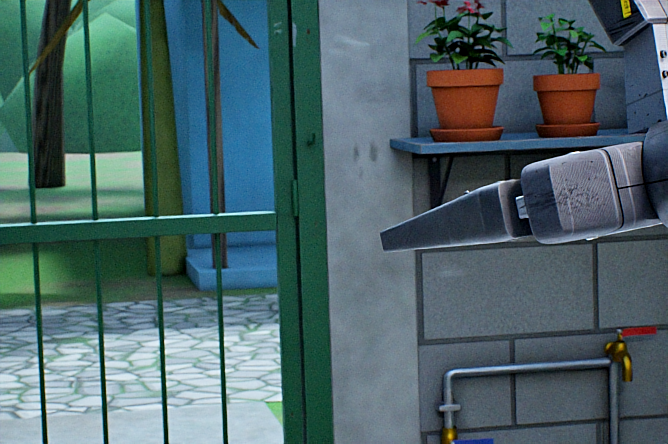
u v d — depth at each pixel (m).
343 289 3.837
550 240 0.787
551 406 3.950
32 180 3.716
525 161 3.890
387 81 3.813
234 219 3.786
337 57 3.788
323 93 3.790
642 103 0.816
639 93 0.816
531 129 3.887
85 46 3.711
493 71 3.567
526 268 3.913
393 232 0.857
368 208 3.830
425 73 3.833
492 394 3.924
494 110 3.615
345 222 3.824
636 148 0.802
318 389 3.842
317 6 3.766
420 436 3.907
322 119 3.796
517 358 3.925
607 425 3.980
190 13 10.941
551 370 3.942
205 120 11.017
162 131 10.526
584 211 0.783
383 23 3.800
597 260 3.942
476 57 3.614
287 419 3.846
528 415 3.942
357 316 3.848
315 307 3.824
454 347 3.899
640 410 3.988
